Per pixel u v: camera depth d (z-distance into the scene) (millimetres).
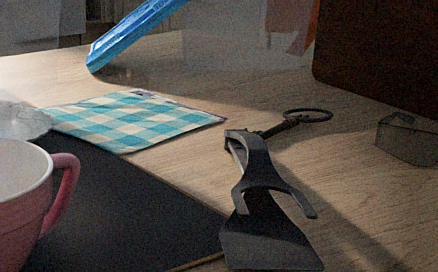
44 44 4447
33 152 534
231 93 972
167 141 802
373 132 814
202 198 658
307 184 684
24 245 482
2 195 561
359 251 563
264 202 599
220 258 554
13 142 548
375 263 546
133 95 963
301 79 1027
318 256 531
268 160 593
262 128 836
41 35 4322
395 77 886
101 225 604
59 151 771
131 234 588
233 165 732
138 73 1083
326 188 674
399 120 849
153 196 657
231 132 727
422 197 653
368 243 575
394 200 648
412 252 561
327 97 943
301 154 756
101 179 697
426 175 698
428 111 850
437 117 840
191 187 682
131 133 821
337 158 744
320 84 1000
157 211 627
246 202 600
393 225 603
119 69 1108
